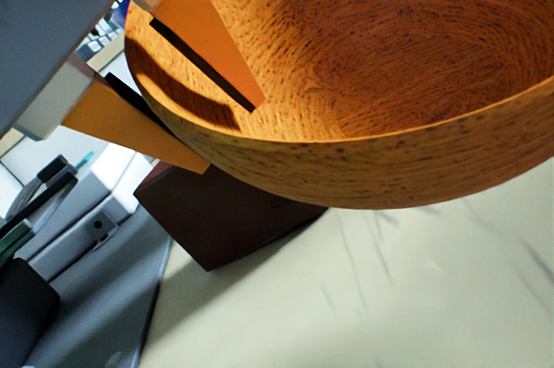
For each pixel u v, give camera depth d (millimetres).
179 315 308
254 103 165
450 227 205
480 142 110
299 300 236
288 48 195
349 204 131
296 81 190
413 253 208
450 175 117
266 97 184
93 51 1477
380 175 116
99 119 143
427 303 182
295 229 295
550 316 146
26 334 434
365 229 246
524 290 159
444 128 108
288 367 205
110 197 575
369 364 177
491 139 110
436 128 108
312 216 287
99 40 1579
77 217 579
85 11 107
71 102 135
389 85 186
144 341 312
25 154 1487
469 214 204
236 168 130
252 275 286
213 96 173
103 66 1430
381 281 208
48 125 135
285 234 298
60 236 585
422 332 173
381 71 190
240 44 189
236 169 130
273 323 236
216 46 151
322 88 190
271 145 117
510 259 172
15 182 1493
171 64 167
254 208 295
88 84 135
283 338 222
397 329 182
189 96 165
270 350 221
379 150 111
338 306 214
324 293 228
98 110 142
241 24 191
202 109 165
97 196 574
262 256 296
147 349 301
